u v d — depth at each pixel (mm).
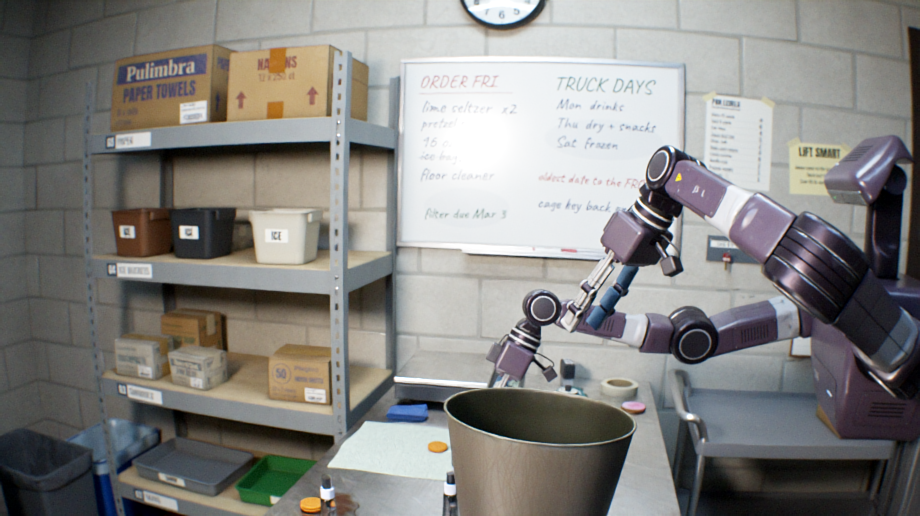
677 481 1949
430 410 1687
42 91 2284
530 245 1972
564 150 1908
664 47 1810
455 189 1990
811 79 1729
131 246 1797
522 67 1892
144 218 1769
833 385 933
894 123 1688
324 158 2072
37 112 2306
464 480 831
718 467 1971
